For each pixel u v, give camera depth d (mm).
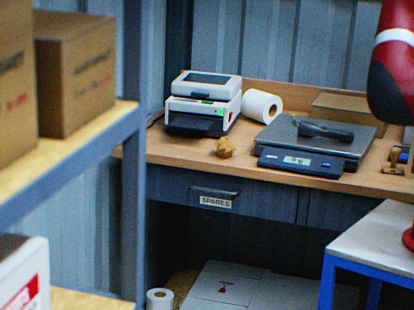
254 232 3364
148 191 2673
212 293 3031
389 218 2160
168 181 2634
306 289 3078
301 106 2989
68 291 1743
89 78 1365
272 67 3057
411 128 2683
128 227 1638
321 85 3020
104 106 1443
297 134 2593
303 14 2927
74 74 1308
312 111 2795
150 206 3226
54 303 1698
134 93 1510
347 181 2419
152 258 3371
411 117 1939
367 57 2919
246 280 3128
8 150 1206
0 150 1185
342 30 2923
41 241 1429
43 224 2419
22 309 1394
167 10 3029
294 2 2935
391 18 2009
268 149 2514
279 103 2840
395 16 2006
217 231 3431
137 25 1452
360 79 2960
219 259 3485
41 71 1278
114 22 1416
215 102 2688
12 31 1154
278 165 2463
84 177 2588
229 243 3418
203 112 2669
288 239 3324
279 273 3182
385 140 2749
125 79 1504
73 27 1330
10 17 1142
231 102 2698
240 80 2788
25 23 1182
